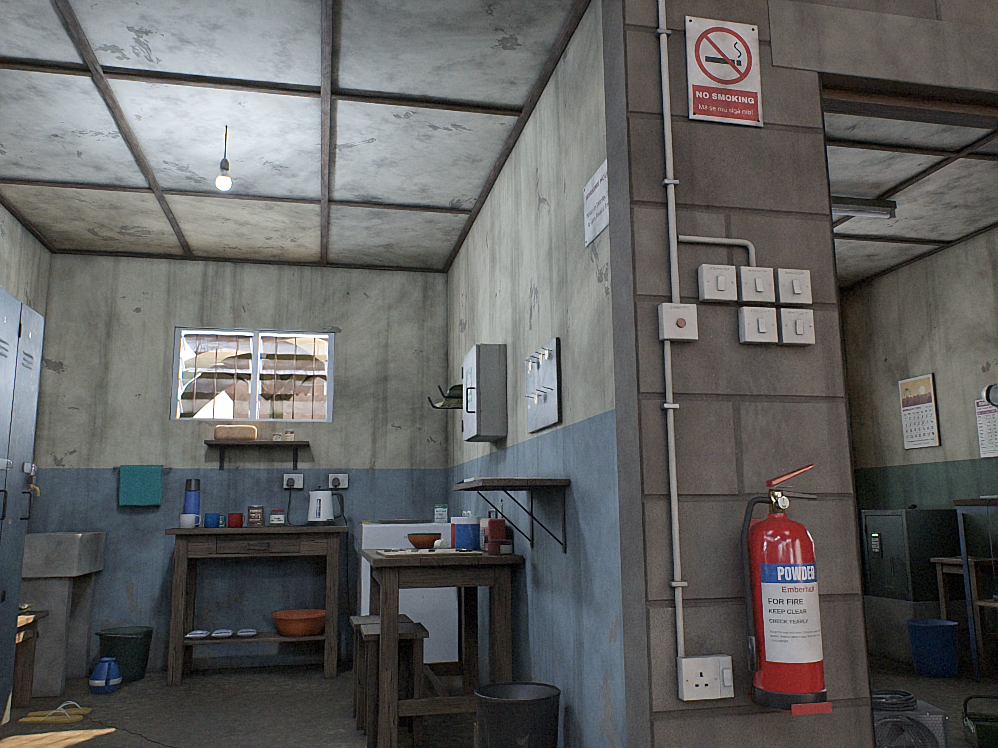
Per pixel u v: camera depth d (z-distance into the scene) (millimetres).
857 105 2292
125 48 2937
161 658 4897
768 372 1990
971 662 4867
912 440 5478
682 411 1926
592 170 2601
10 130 3554
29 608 4154
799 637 1710
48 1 2666
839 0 2225
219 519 4730
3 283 4397
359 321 5490
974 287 5008
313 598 5134
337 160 3895
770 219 2064
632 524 1915
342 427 5349
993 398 4309
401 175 4079
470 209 4536
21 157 3825
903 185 4208
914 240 5145
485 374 3719
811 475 1968
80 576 4760
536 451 3187
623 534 1970
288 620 4698
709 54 2103
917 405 5440
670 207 1988
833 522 1961
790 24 2174
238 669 4915
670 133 2022
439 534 4003
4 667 3331
